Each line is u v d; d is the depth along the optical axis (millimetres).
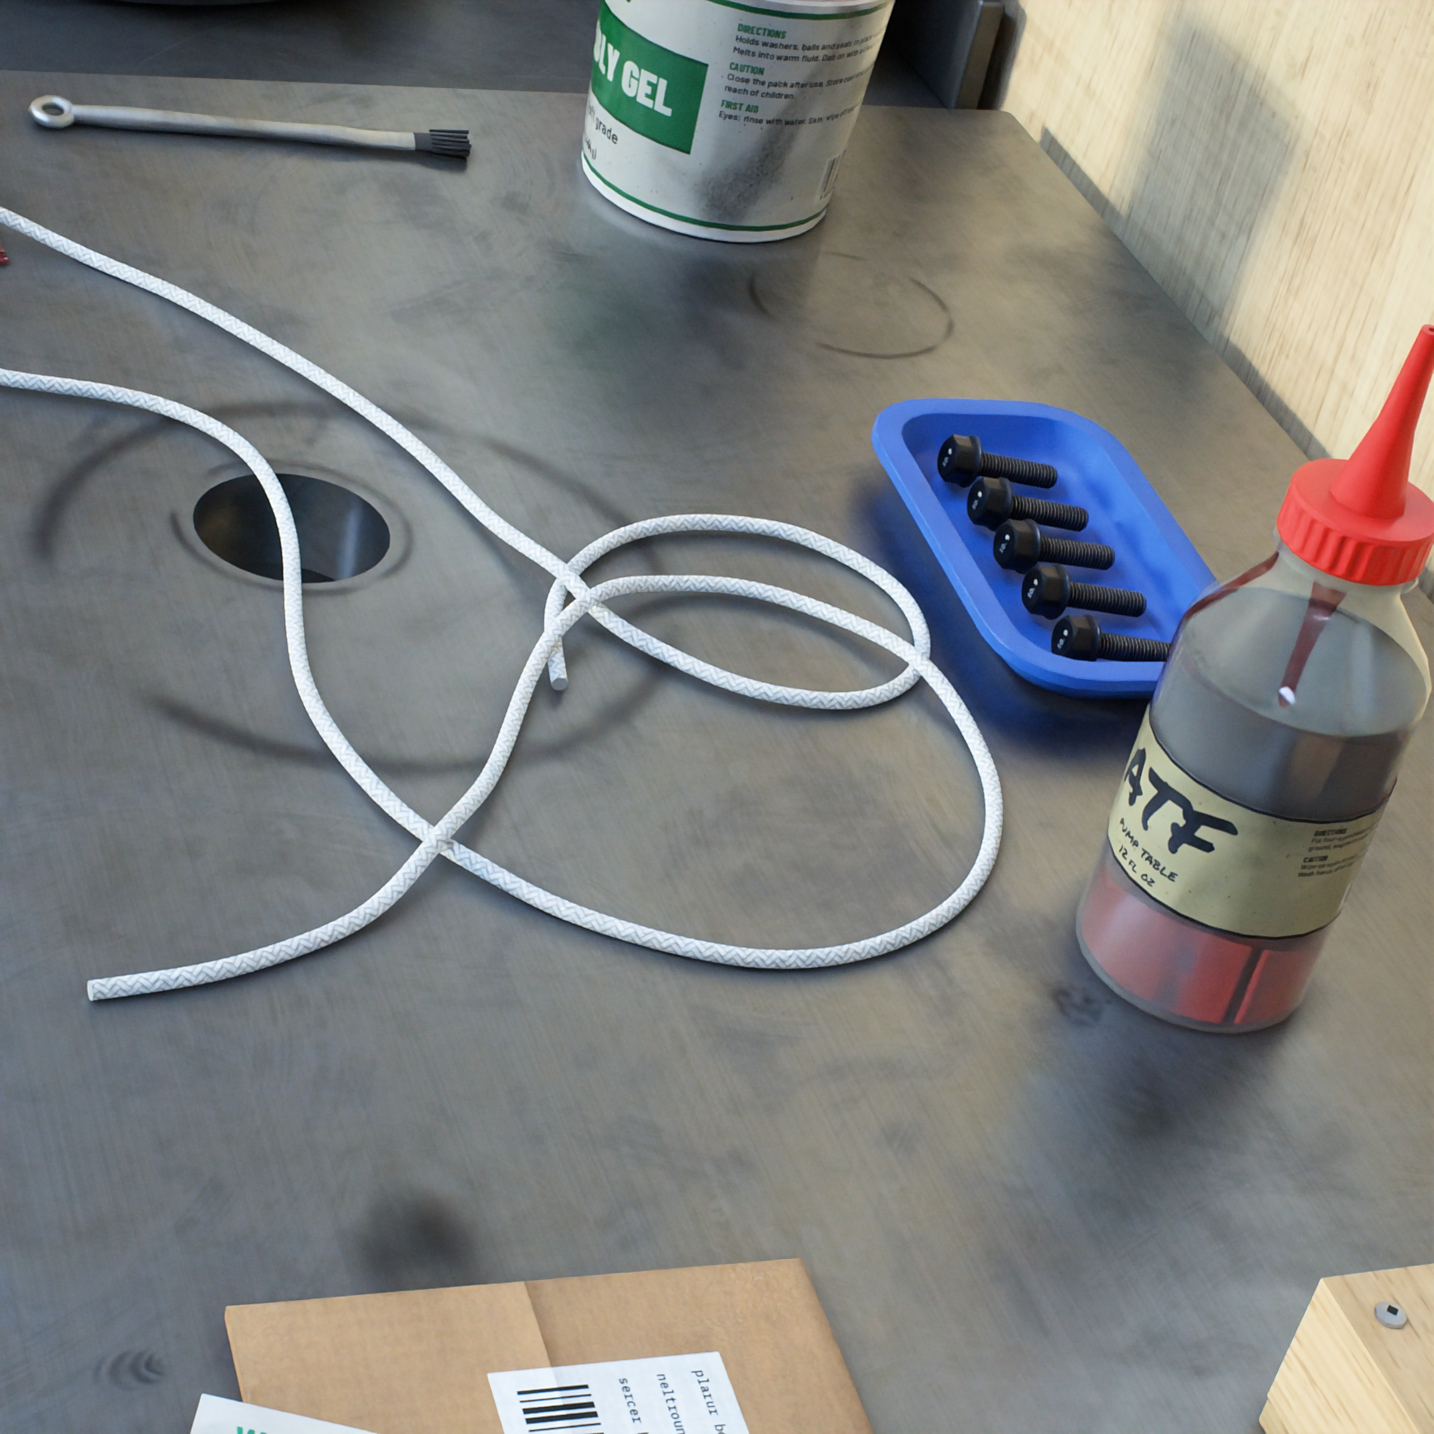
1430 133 968
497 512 886
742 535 903
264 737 777
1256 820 716
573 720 810
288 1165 657
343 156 1050
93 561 824
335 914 727
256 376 920
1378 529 688
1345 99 1011
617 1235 660
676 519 892
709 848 777
